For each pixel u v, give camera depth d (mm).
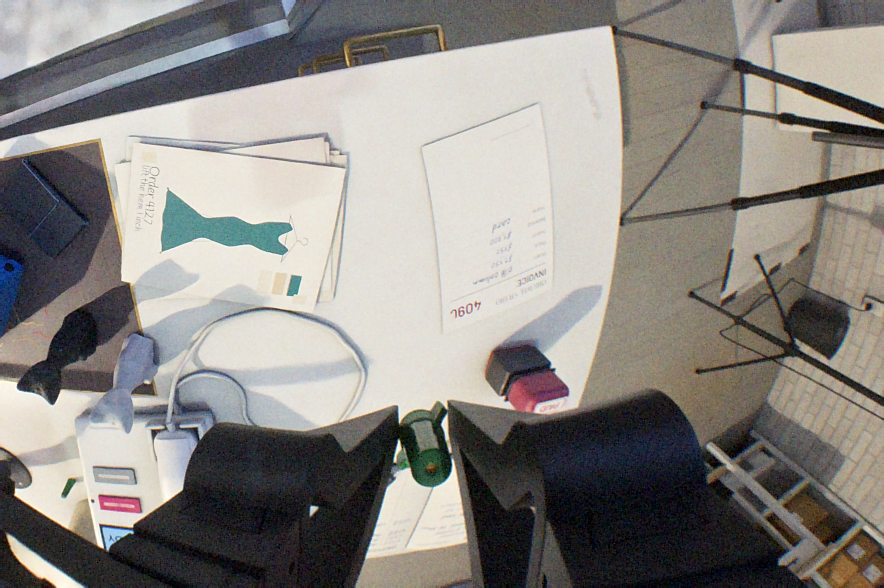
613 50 183
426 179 268
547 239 227
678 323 494
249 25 984
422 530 277
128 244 351
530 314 238
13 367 430
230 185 317
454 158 256
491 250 251
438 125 260
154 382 371
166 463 307
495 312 250
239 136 315
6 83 544
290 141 298
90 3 451
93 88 997
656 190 561
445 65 251
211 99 318
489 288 253
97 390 395
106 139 351
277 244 310
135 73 958
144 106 1103
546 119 221
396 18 854
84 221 360
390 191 280
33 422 438
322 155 291
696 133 461
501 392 220
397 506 287
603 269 203
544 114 221
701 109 441
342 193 290
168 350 360
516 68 227
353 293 298
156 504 321
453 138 254
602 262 203
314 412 320
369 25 882
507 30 741
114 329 376
